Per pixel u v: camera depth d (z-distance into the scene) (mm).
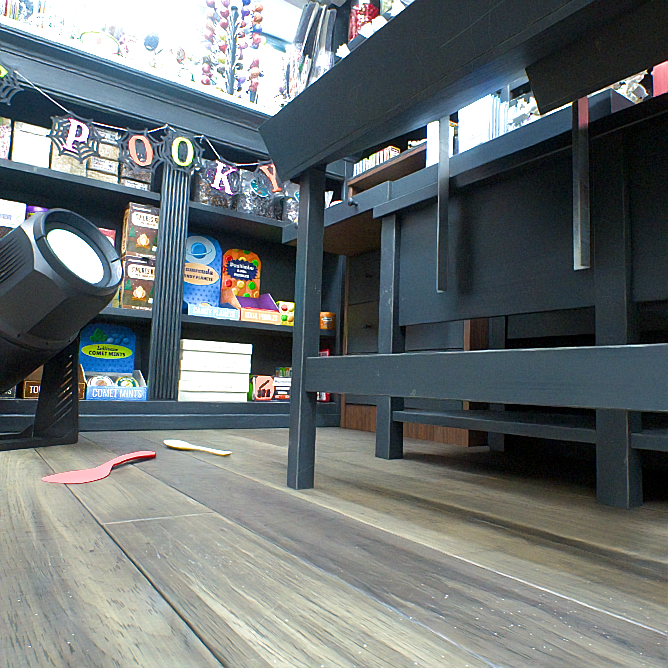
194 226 1883
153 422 1538
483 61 512
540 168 884
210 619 341
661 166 725
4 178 1473
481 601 386
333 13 2207
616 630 344
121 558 450
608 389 414
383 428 1129
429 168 1138
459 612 366
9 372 1078
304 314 789
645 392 391
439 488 815
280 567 443
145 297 1589
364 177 1867
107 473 822
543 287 861
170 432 1505
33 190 1564
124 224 1616
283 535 536
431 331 1546
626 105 841
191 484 777
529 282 884
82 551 463
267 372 2018
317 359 760
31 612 340
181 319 1619
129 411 1514
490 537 554
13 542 479
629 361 403
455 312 1013
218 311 1710
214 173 1685
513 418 995
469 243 999
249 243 2006
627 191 754
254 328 1779
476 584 419
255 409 1737
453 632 335
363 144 815
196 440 1334
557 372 451
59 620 331
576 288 814
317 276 806
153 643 307
